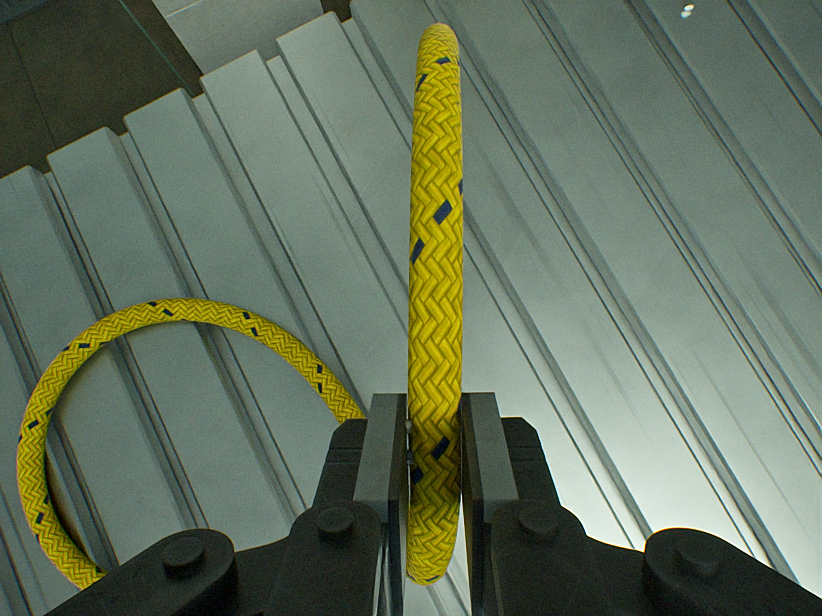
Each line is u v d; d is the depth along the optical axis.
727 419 0.256
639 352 0.274
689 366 0.261
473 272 0.272
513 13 0.291
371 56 0.305
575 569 0.072
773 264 0.266
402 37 0.293
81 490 0.278
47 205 0.290
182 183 0.287
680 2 0.288
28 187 0.291
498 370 0.265
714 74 0.281
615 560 0.080
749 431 0.255
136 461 0.267
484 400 0.115
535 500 0.085
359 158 0.284
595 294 0.268
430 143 0.117
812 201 0.269
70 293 0.281
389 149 0.284
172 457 0.279
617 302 0.277
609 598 0.068
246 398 0.281
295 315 0.275
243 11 0.537
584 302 0.267
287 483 0.274
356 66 0.292
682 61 0.286
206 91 0.294
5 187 0.292
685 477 0.253
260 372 0.270
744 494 0.252
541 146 0.280
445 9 0.301
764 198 0.279
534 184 0.290
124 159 0.295
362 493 0.089
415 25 0.293
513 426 0.114
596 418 0.259
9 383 0.276
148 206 0.294
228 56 0.581
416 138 0.120
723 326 0.262
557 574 0.072
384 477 0.093
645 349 0.273
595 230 0.272
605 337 0.264
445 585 0.263
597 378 0.262
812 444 0.264
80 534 0.264
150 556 0.077
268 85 0.293
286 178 0.284
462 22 0.292
